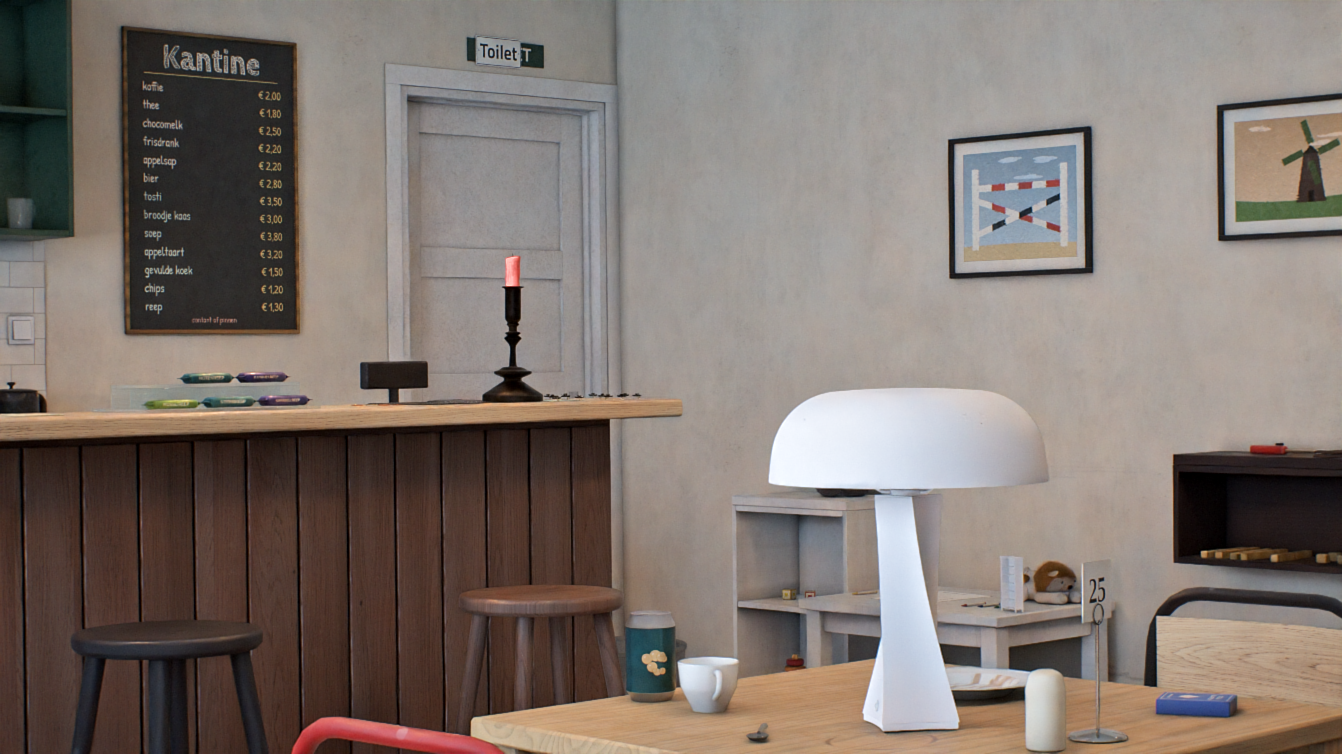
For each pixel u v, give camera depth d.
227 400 4.437
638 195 8.305
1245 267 6.505
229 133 7.244
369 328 7.627
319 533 4.747
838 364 7.622
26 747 4.305
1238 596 3.560
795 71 7.742
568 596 4.573
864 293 7.535
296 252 7.410
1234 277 6.531
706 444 8.073
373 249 7.639
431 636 4.944
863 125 7.528
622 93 8.358
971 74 7.203
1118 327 6.819
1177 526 6.394
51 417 4.129
